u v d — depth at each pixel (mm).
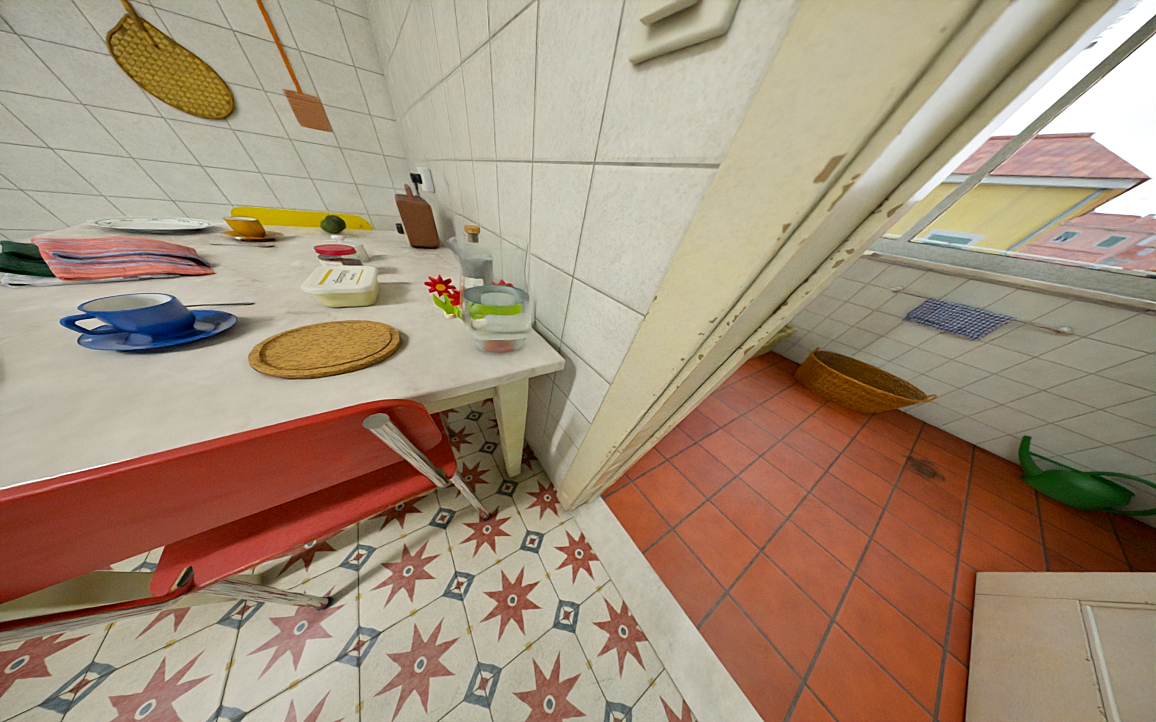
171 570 320
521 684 512
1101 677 494
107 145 811
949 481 1113
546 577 658
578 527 766
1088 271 1013
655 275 236
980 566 826
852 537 850
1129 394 1005
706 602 658
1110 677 492
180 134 856
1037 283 1058
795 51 117
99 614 237
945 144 132
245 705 454
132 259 415
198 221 691
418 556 660
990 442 1309
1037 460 1216
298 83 890
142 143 836
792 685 559
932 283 1297
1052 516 1029
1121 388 1014
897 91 100
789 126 126
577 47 225
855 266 1496
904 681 586
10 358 255
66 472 181
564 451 640
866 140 113
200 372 272
